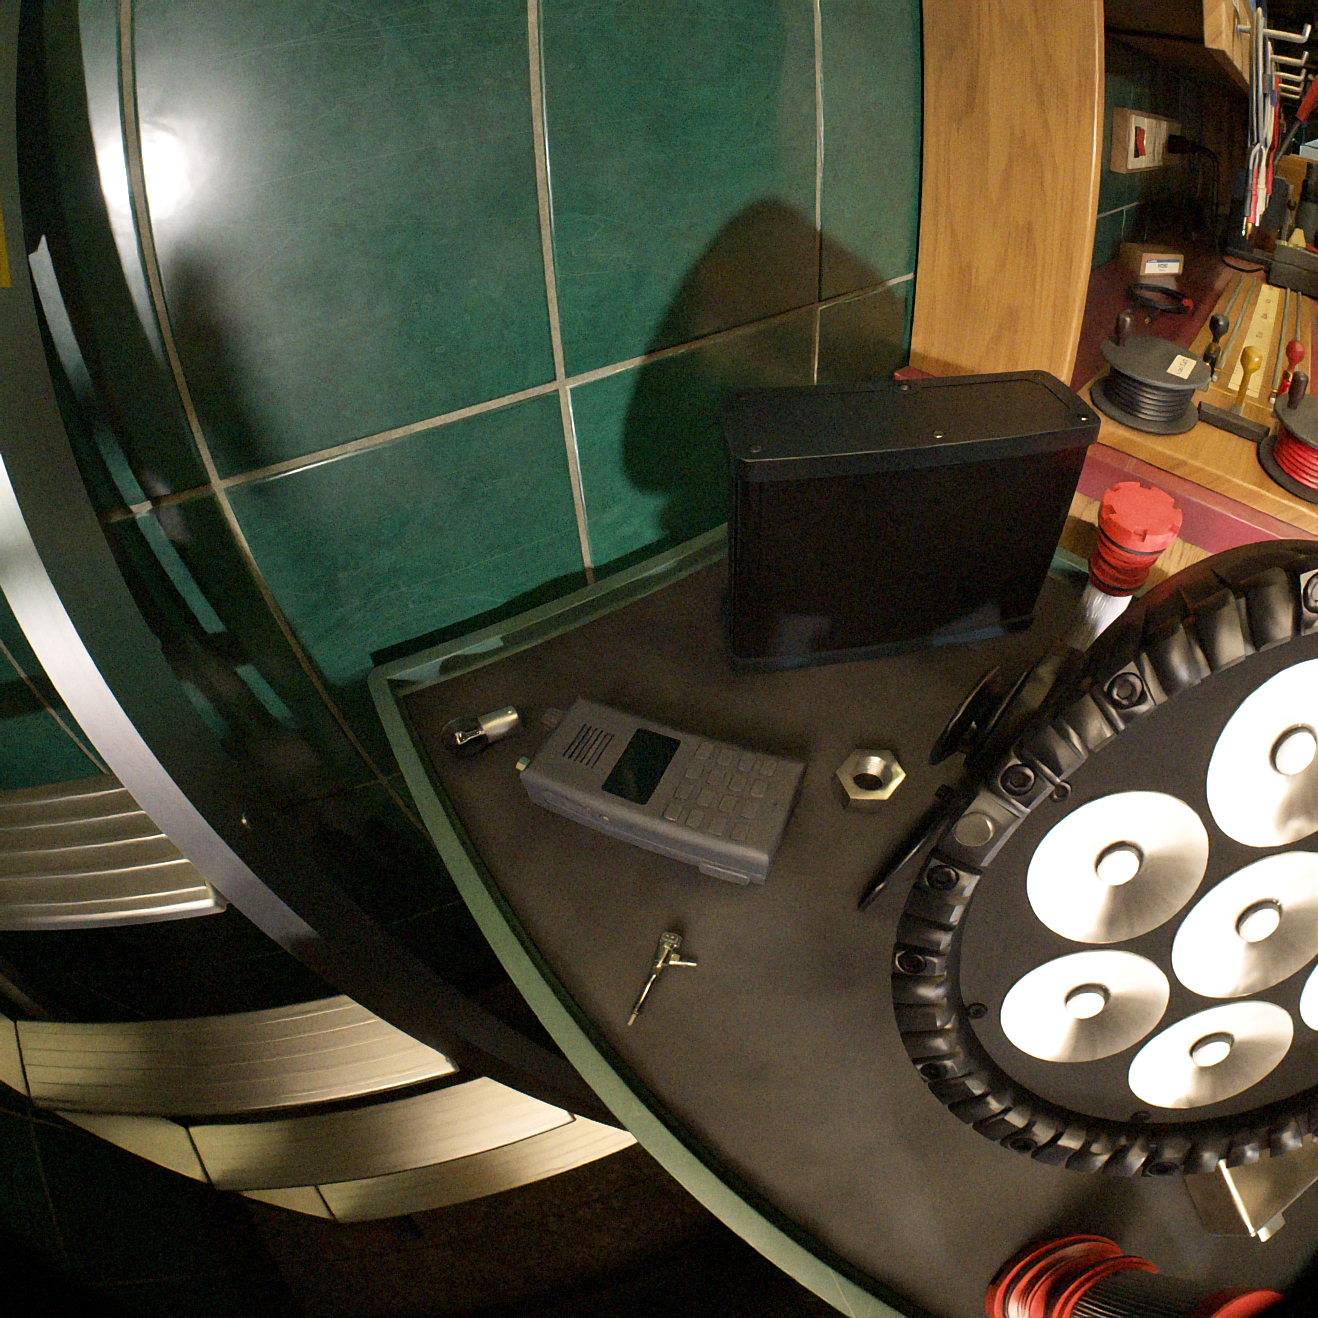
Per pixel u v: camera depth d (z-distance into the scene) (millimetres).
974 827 85
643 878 207
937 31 437
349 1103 249
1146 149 814
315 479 279
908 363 557
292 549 277
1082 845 79
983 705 143
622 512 405
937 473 286
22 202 156
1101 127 361
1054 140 384
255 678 273
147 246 204
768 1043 123
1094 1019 51
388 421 297
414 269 286
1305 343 494
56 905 66
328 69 234
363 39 240
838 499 288
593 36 305
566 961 163
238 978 271
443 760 264
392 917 379
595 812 218
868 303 496
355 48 239
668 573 407
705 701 311
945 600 318
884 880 178
